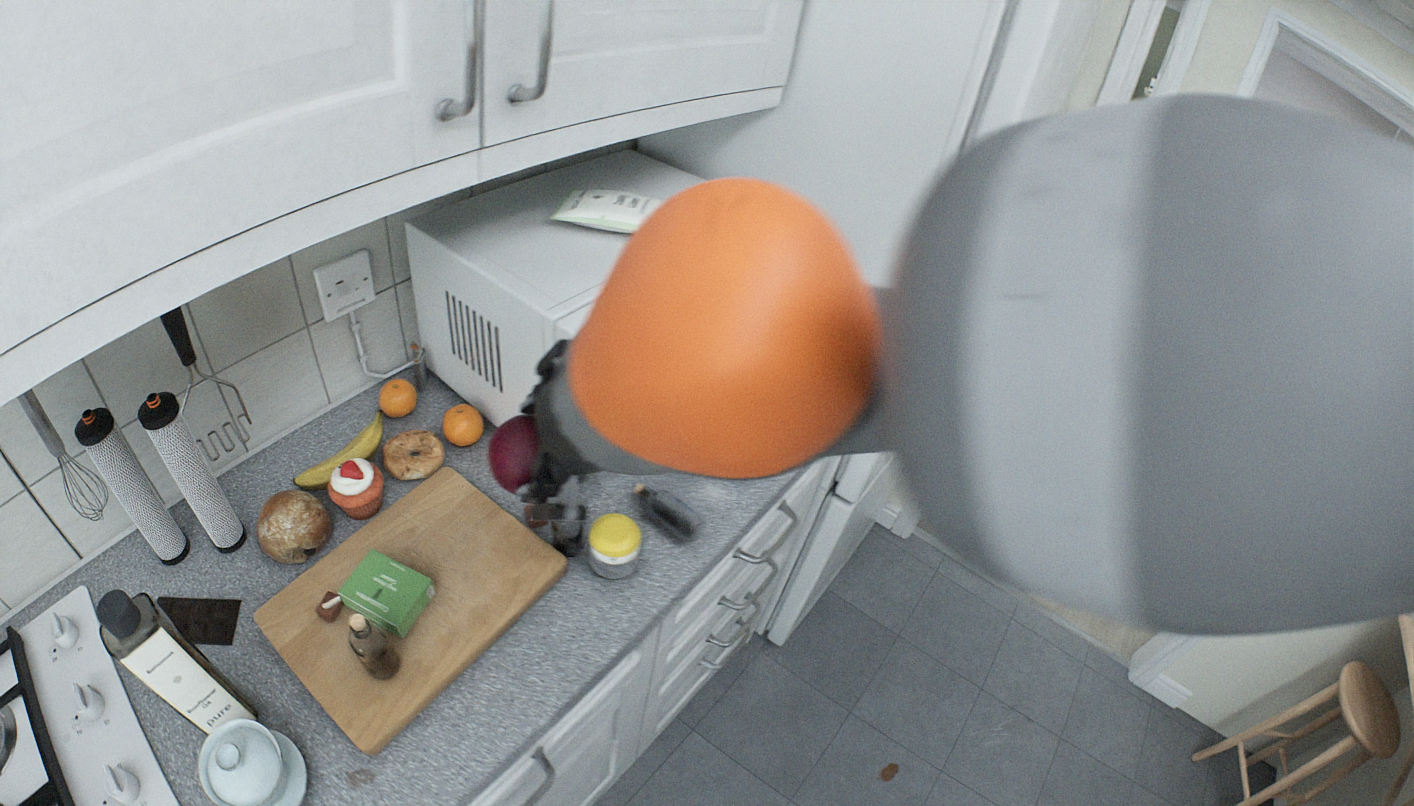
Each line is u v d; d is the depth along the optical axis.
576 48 0.548
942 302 0.125
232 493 0.712
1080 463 0.103
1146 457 0.091
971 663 1.708
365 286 0.810
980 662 1.713
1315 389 0.068
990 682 1.663
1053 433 0.106
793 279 0.220
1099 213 0.099
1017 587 0.148
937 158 0.805
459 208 0.824
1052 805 1.373
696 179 1.010
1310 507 0.072
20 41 0.170
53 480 0.497
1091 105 1.120
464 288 0.753
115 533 0.602
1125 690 1.666
